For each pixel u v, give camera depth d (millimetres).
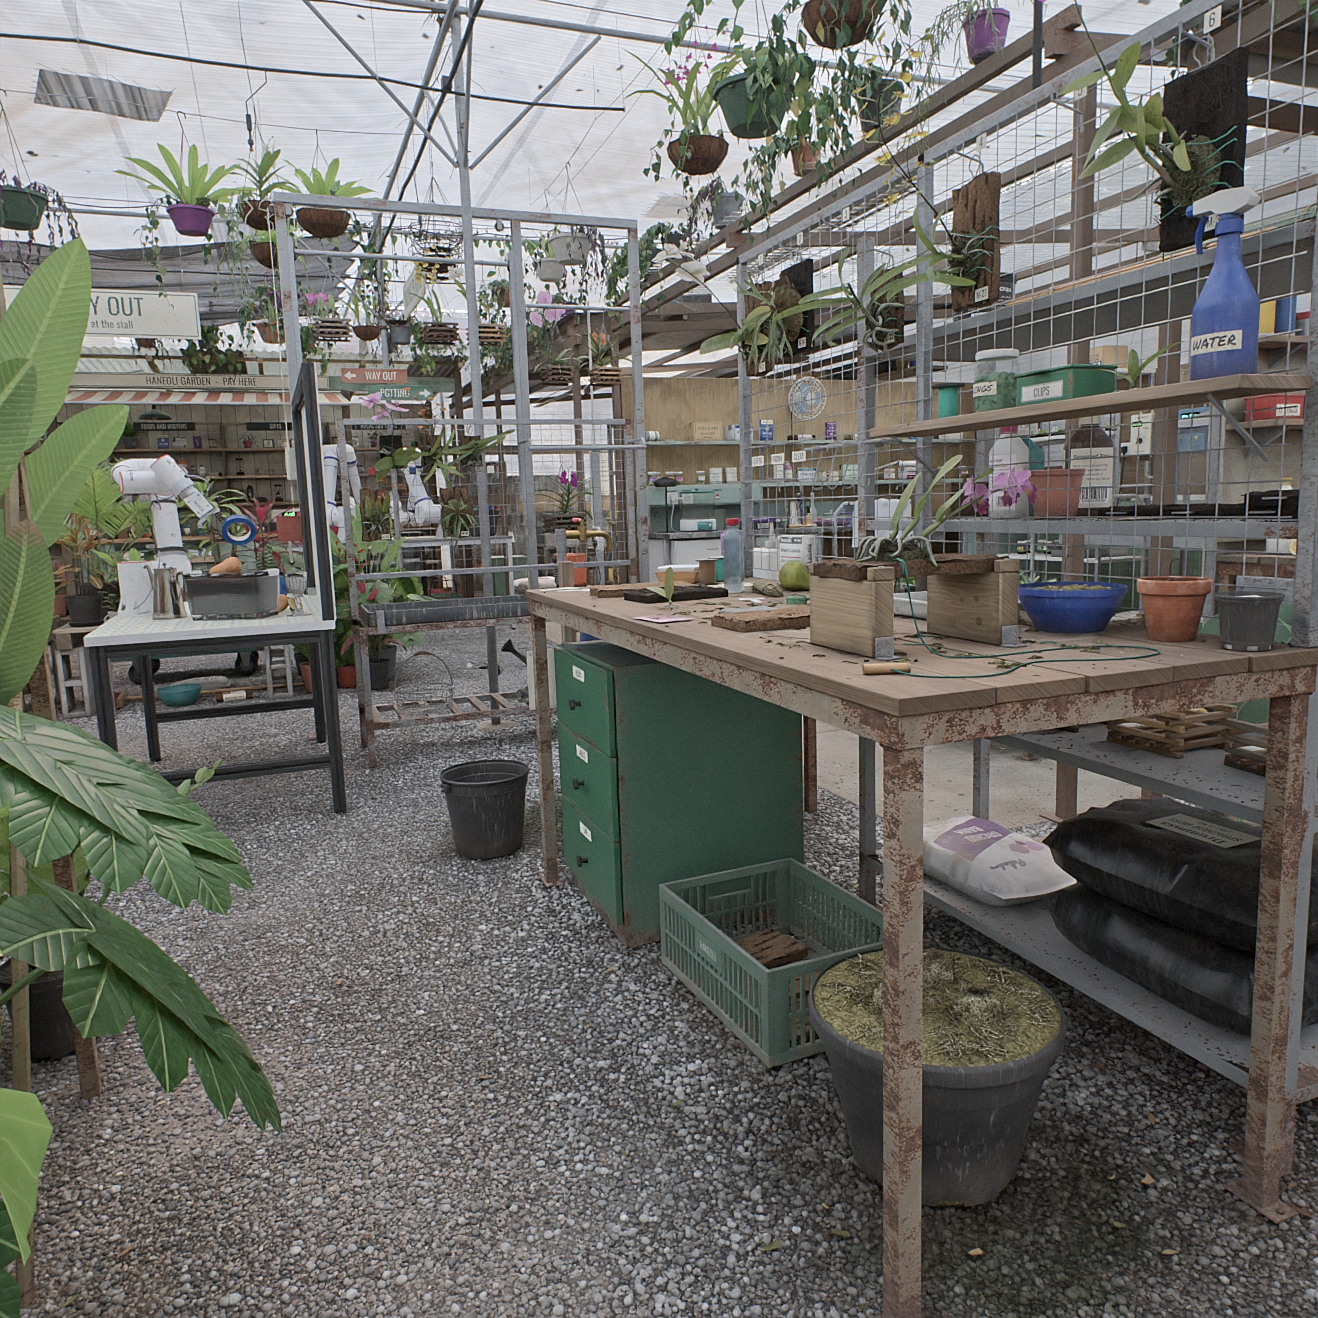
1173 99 1454
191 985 1479
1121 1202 1512
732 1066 1904
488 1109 1799
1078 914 1973
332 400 8728
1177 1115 1715
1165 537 3168
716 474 7261
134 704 5901
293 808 3694
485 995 2220
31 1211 729
